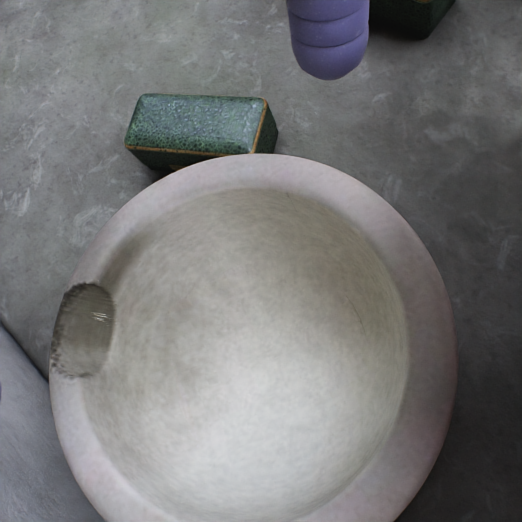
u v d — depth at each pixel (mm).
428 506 173
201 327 194
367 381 164
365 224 134
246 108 212
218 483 158
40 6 321
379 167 217
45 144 280
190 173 155
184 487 151
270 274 190
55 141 279
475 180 203
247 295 194
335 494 123
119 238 156
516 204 195
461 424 178
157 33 280
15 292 255
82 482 136
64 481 181
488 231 195
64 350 156
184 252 181
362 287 165
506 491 168
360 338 171
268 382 189
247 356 194
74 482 186
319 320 185
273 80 247
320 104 235
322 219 154
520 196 195
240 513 140
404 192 210
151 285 180
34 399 218
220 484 157
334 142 227
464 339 186
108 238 157
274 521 126
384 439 119
